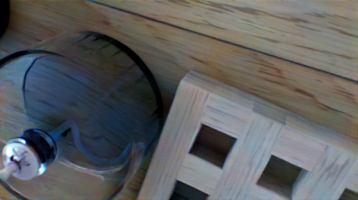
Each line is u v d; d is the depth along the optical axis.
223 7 0.209
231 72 0.220
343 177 0.200
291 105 0.217
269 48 0.210
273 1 0.201
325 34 0.200
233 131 0.207
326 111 0.213
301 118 0.213
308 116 0.217
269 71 0.214
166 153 0.223
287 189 0.220
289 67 0.210
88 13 0.231
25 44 0.250
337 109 0.211
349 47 0.199
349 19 0.195
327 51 0.203
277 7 0.202
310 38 0.203
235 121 0.205
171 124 0.216
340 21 0.196
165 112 0.240
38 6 0.238
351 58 0.201
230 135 0.209
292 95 0.215
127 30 0.228
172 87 0.233
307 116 0.217
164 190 0.232
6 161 0.189
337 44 0.200
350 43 0.198
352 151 0.198
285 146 0.203
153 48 0.227
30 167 0.186
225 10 0.209
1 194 0.302
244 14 0.207
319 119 0.216
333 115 0.213
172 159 0.223
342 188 0.202
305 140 0.199
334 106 0.211
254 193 0.217
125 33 0.229
